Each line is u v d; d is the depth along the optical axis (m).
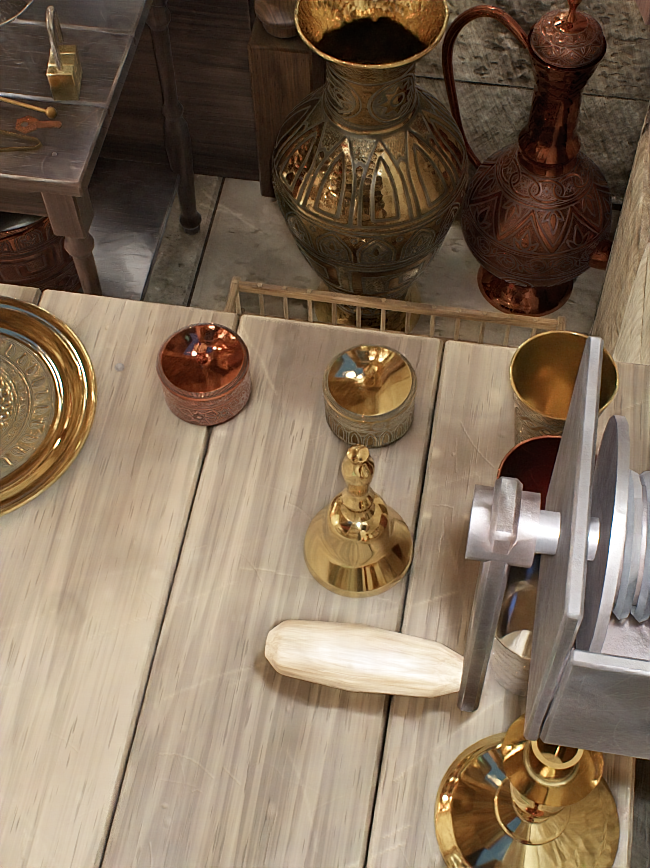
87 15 1.629
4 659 0.930
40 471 1.002
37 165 1.500
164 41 1.881
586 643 0.464
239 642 0.933
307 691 0.913
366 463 0.855
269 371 1.054
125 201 2.077
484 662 0.562
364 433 0.994
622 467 0.443
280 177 1.835
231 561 0.966
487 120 2.139
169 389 0.997
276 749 0.892
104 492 0.999
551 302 2.133
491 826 0.840
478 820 0.845
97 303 1.093
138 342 1.072
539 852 0.831
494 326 2.131
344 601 0.947
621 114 2.080
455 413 1.029
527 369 0.965
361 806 0.870
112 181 2.099
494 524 0.466
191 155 2.088
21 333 1.076
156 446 1.019
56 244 1.842
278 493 0.995
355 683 0.605
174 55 2.084
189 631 0.938
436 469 1.003
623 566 0.454
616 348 1.590
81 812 0.872
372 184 1.762
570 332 0.946
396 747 0.890
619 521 0.434
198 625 0.940
